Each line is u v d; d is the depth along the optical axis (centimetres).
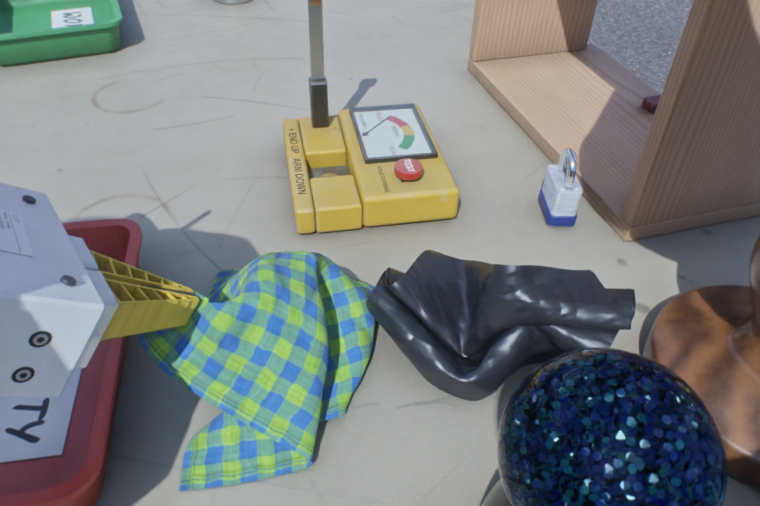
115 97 68.2
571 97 67.4
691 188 49.7
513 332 38.6
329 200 50.3
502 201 55.6
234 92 69.8
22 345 24.4
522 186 57.4
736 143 47.9
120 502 33.9
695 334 39.6
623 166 57.4
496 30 71.7
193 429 37.4
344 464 36.0
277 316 35.5
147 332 34.6
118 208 53.4
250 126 64.3
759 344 36.4
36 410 37.7
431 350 38.9
